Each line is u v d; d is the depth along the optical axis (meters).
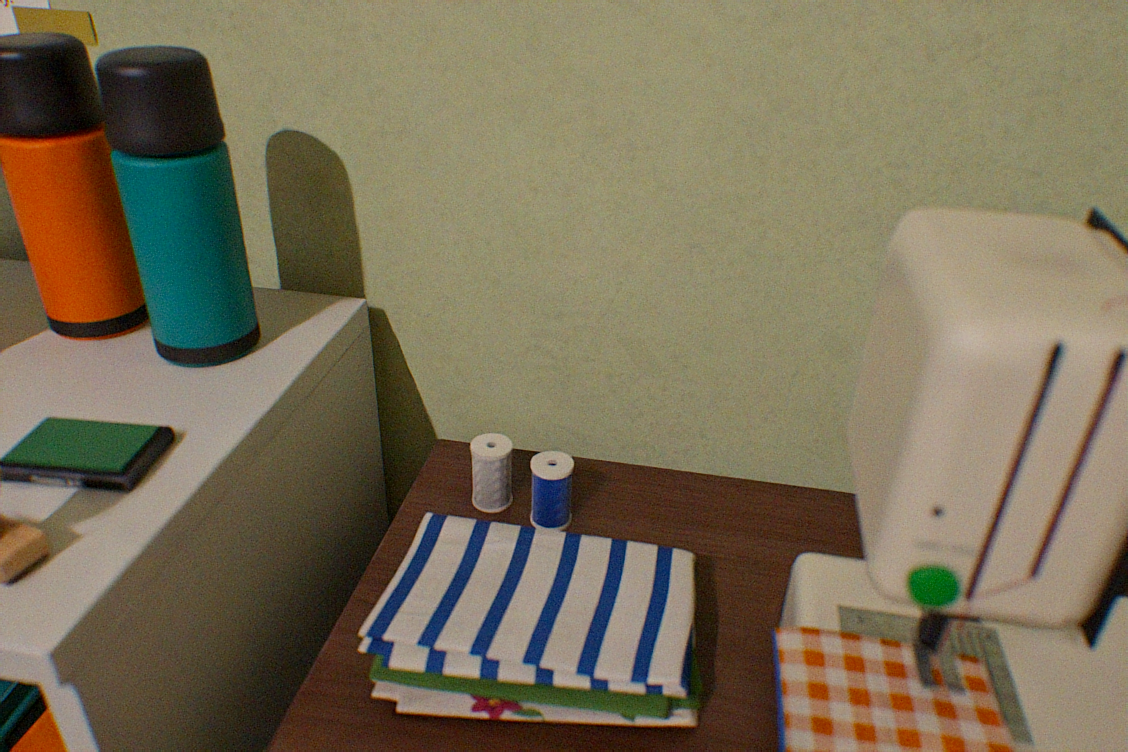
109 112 0.489
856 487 0.370
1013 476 0.285
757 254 0.611
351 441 0.667
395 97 0.601
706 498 0.659
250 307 0.576
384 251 0.663
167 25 0.605
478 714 0.478
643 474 0.682
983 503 0.294
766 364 0.652
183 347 0.557
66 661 0.375
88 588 0.396
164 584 0.441
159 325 0.554
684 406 0.684
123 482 0.450
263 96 0.618
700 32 0.545
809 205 0.587
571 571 0.532
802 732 0.388
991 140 0.546
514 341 0.682
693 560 0.544
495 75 0.581
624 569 0.535
